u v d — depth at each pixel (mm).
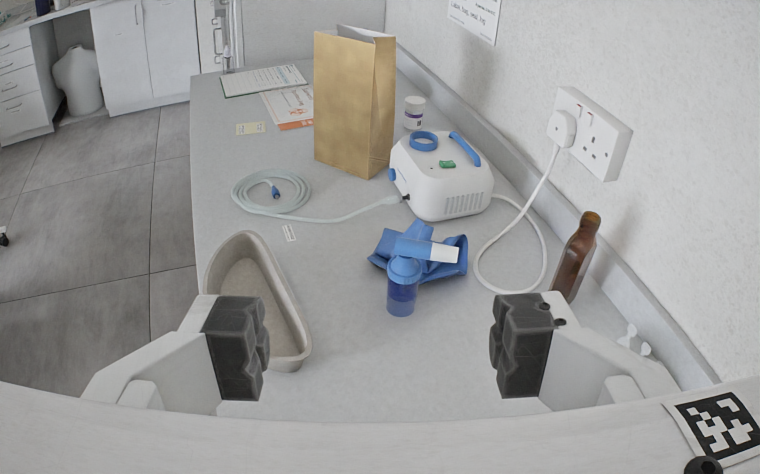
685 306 574
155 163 2554
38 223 2103
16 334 1565
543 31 753
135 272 1909
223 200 837
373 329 645
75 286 1810
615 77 625
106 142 2734
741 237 467
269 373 580
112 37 2588
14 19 2368
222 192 855
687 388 555
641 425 54
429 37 1165
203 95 1173
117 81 2793
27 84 2487
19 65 2376
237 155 952
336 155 912
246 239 711
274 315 648
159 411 59
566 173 788
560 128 698
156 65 2844
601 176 661
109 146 2695
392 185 897
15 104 2522
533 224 827
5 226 2065
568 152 771
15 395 55
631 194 649
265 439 55
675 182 561
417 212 808
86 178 2424
